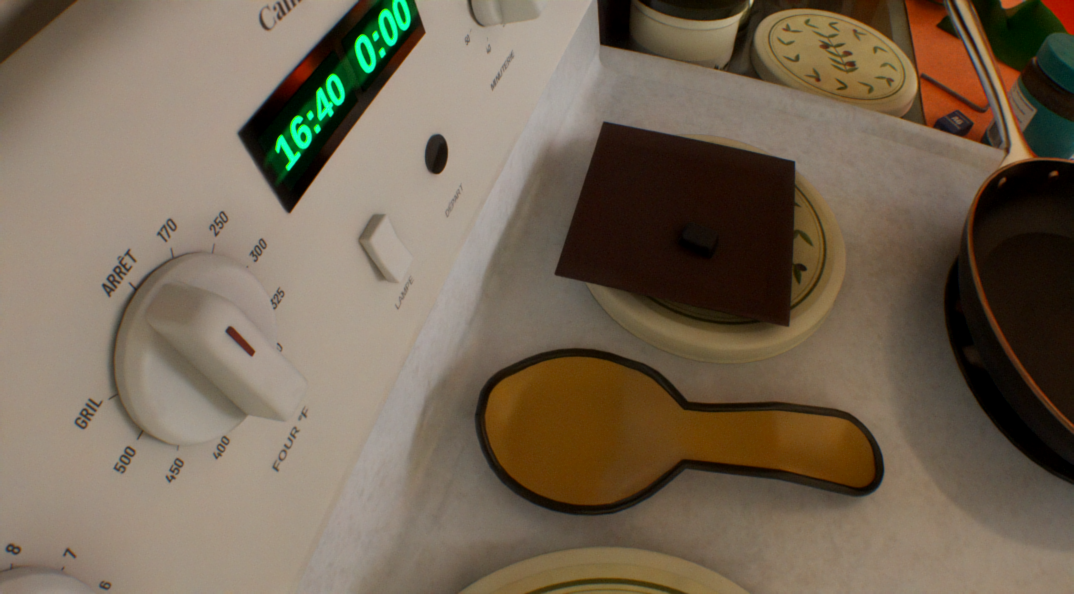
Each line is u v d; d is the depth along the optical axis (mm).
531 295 448
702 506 361
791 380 407
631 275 416
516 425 388
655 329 411
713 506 361
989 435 377
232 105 168
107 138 133
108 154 134
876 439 380
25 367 120
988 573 326
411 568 342
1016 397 339
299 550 224
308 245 210
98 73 129
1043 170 439
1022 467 363
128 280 145
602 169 469
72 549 134
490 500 366
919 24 772
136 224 145
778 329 406
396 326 270
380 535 345
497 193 422
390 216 254
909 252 467
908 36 758
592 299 445
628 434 382
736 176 468
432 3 255
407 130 255
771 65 663
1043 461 361
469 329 421
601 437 383
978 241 438
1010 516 345
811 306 416
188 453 170
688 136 511
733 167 473
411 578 339
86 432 137
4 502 117
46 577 121
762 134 543
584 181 461
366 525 330
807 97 559
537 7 283
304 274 210
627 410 390
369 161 235
